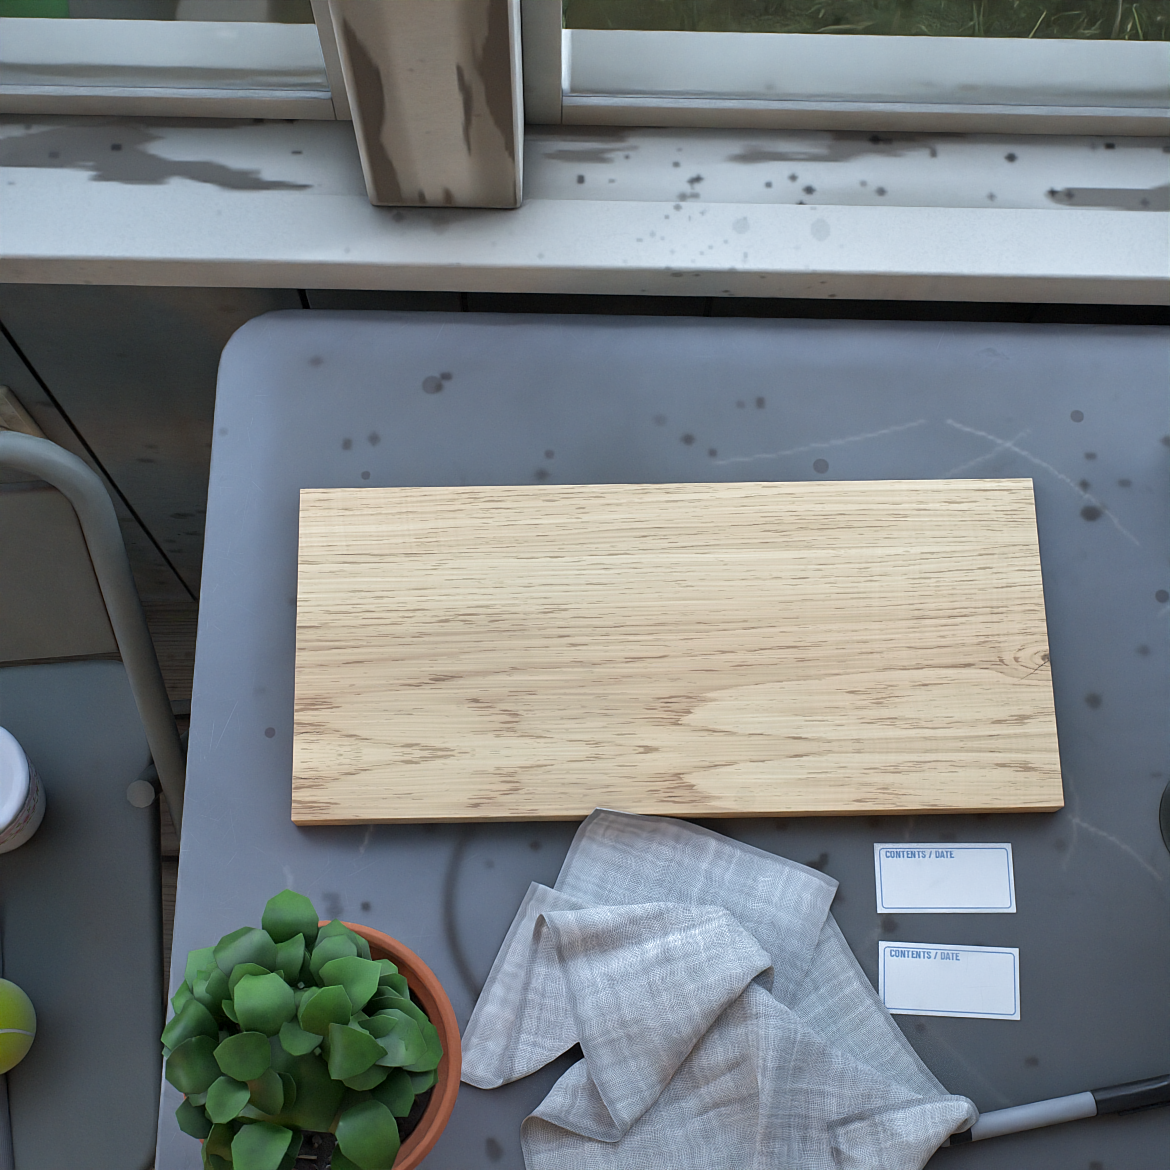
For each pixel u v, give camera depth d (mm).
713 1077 927
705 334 1060
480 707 974
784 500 1011
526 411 1045
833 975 953
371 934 838
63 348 1180
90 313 1127
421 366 1052
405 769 964
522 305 1106
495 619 989
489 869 968
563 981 944
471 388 1049
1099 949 960
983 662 986
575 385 1050
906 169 1042
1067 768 988
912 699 979
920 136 1048
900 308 1103
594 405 1047
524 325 1061
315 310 1062
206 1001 731
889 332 1062
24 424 1299
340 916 960
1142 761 990
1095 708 998
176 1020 726
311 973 738
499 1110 932
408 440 1039
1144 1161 929
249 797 978
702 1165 924
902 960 956
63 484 1018
